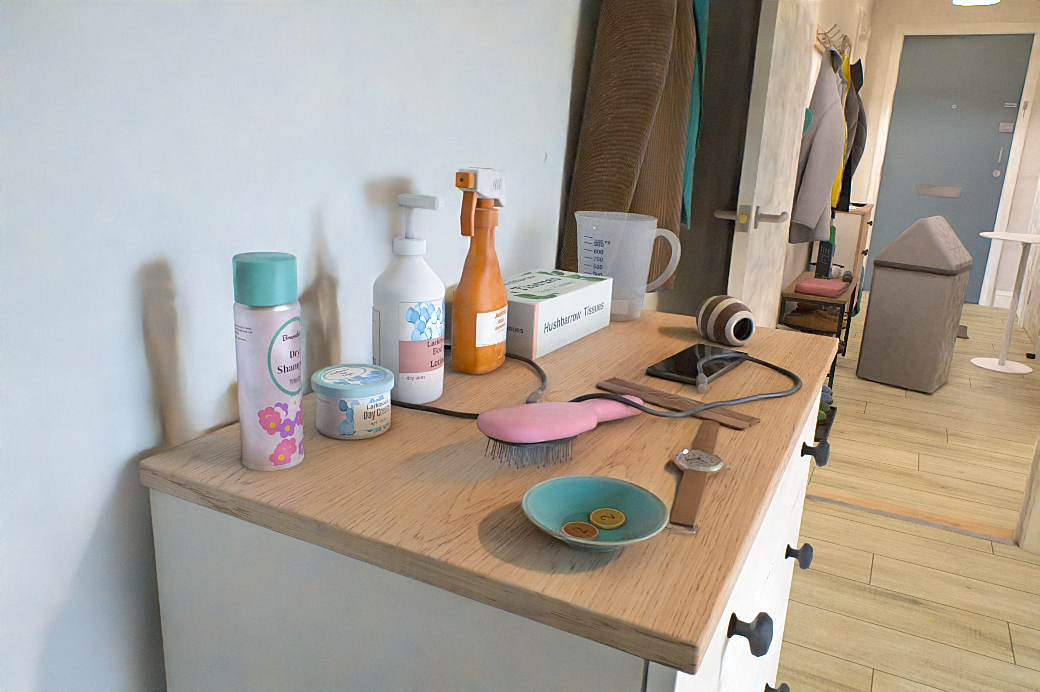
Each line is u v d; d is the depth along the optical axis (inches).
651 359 37.77
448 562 19.35
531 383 33.32
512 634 19.27
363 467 24.40
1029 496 93.44
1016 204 233.06
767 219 69.01
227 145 26.29
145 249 24.10
